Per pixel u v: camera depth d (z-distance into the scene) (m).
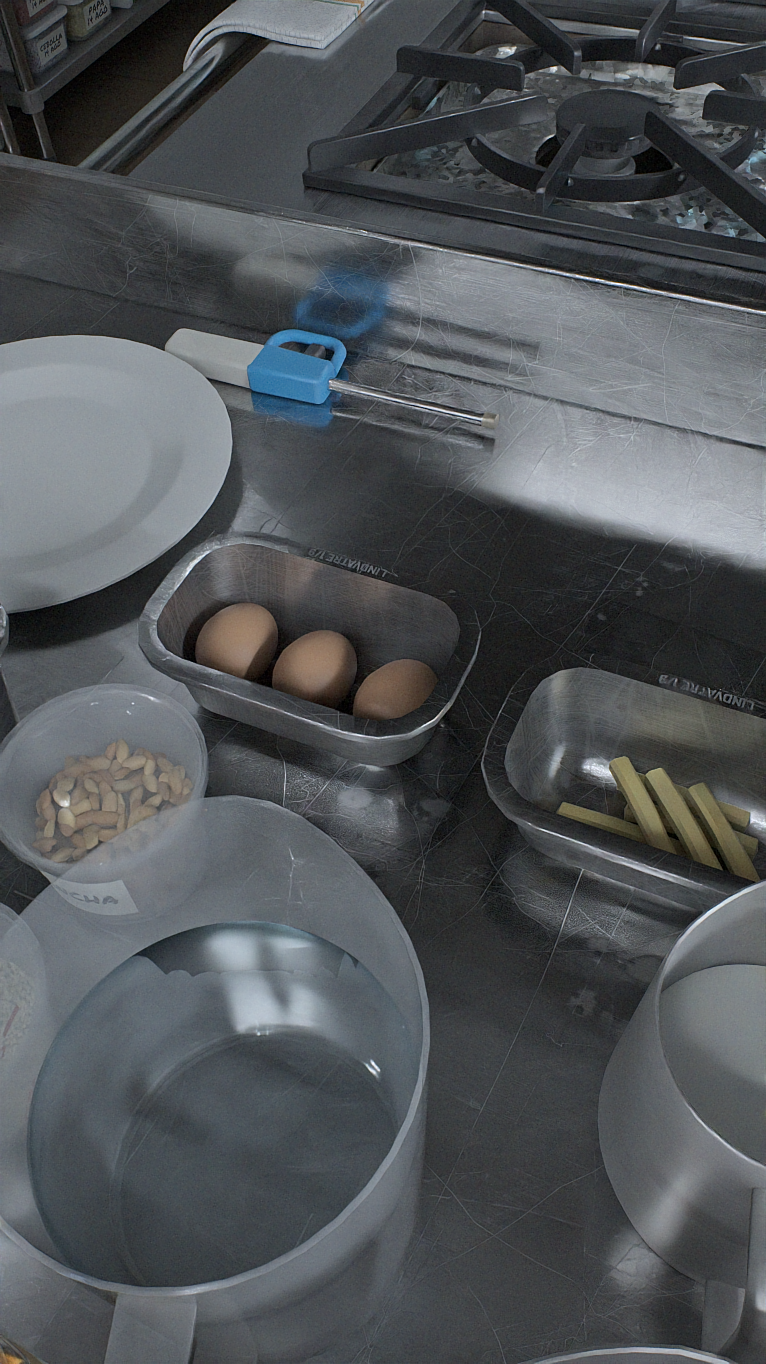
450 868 0.591
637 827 0.583
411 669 0.617
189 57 1.254
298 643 0.630
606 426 0.792
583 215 0.932
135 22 2.927
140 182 0.831
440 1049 0.533
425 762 0.631
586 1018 0.538
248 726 0.653
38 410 0.824
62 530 0.747
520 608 0.695
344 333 0.847
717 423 0.769
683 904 0.552
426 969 0.558
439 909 0.577
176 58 3.195
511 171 0.996
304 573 0.649
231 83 1.134
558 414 0.802
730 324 0.712
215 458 0.765
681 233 0.908
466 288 0.773
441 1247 0.482
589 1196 0.491
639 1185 0.424
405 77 1.094
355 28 1.192
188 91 1.170
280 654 0.682
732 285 0.882
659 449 0.774
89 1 2.796
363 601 0.644
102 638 0.700
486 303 0.775
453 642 0.619
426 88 1.102
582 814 0.589
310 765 0.634
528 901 0.577
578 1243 0.480
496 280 0.759
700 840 0.564
